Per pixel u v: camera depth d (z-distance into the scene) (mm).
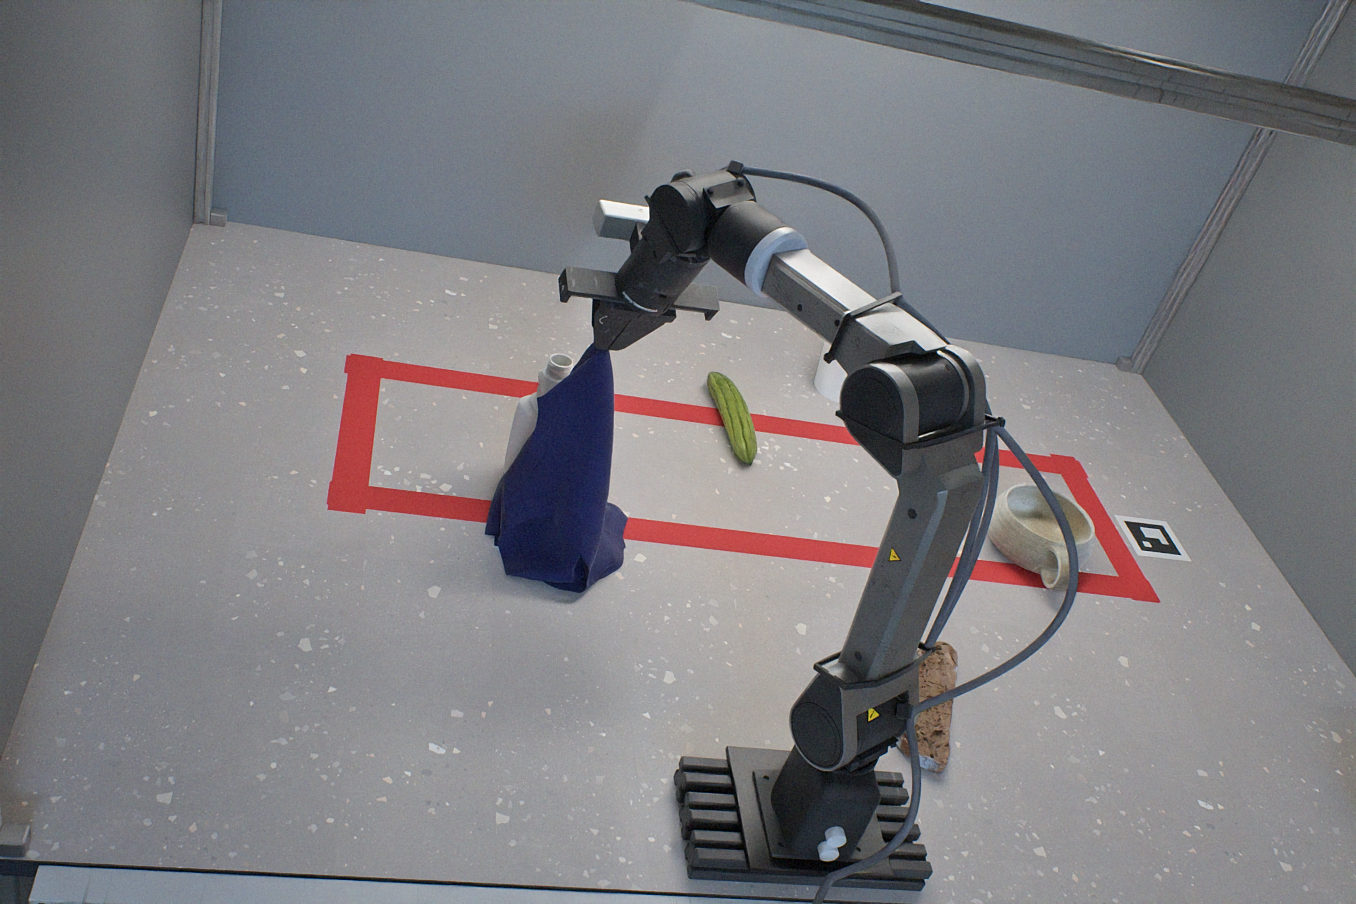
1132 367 2047
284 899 994
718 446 1612
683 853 1115
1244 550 1721
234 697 1128
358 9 1594
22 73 834
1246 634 1572
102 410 1258
